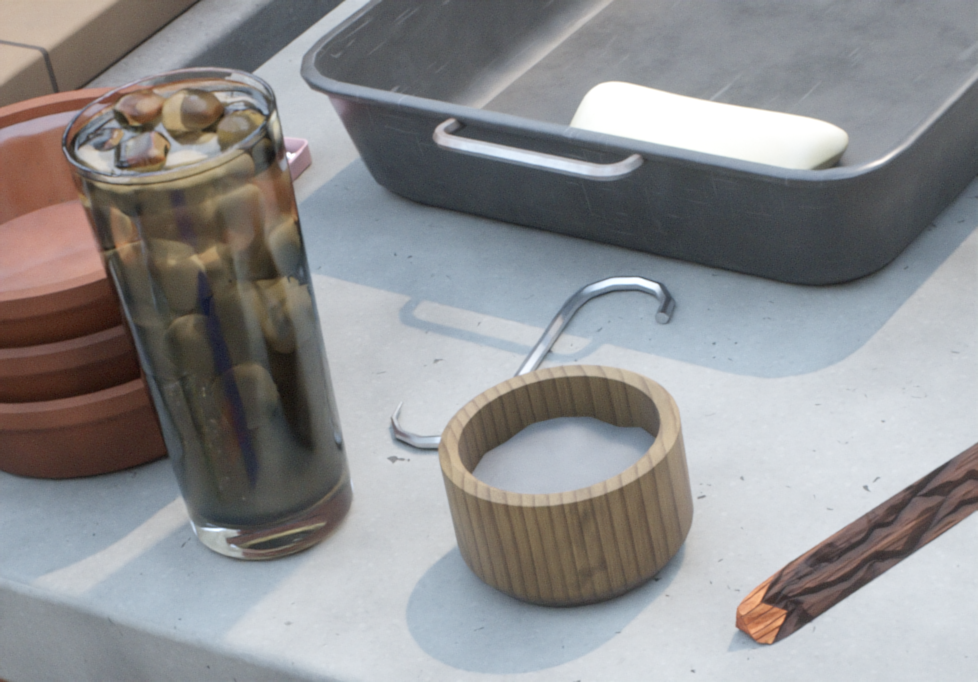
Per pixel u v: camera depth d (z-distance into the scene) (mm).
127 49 1368
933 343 1060
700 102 1183
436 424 1072
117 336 1026
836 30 1266
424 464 1053
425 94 1249
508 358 1101
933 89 1209
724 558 977
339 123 1279
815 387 1050
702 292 1115
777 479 1009
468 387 1089
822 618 943
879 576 955
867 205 1063
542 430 997
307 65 1183
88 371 1036
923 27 1255
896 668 916
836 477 1004
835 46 1254
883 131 1188
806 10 1286
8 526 1066
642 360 1084
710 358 1077
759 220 1081
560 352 1098
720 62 1260
